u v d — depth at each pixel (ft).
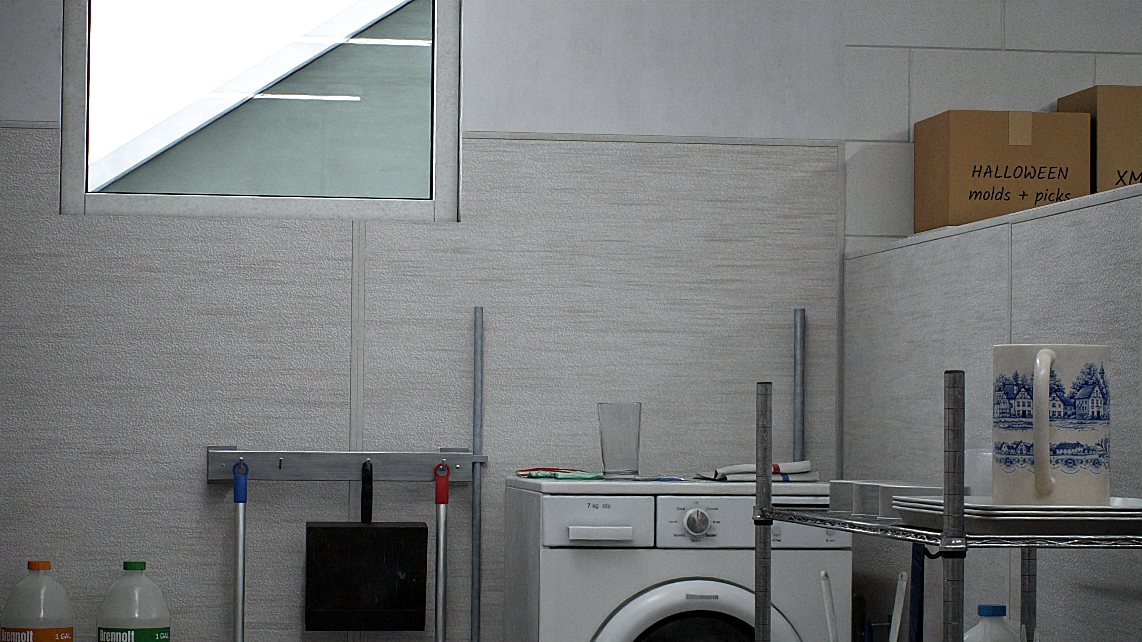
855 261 20.311
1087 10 20.959
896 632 14.791
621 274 20.422
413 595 19.763
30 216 19.868
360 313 20.152
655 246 20.462
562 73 20.412
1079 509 11.758
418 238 20.232
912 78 20.762
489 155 20.321
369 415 20.143
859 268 20.194
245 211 20.284
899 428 19.055
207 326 20.009
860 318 20.144
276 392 20.059
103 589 19.851
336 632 20.060
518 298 20.315
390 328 20.183
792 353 20.572
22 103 19.886
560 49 20.416
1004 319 16.751
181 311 19.988
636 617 18.105
